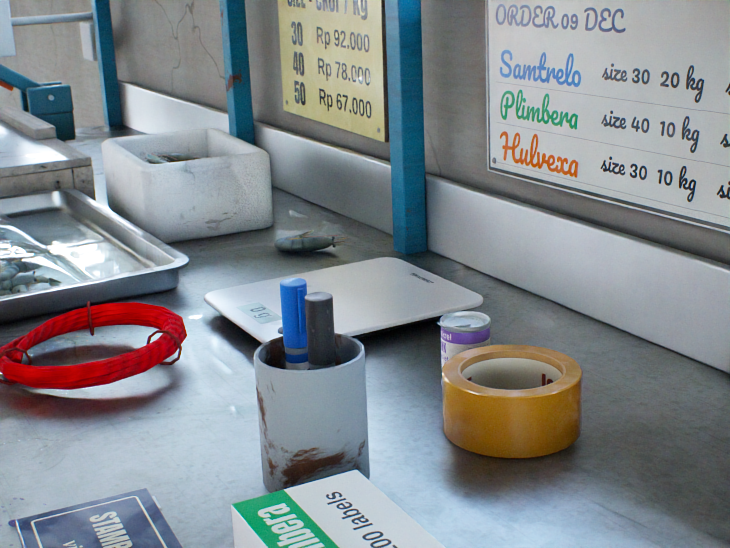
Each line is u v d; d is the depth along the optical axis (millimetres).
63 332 1050
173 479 779
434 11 1262
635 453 788
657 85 961
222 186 1391
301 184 1581
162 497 754
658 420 838
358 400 733
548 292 1112
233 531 664
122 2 2261
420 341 1019
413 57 1230
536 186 1154
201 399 912
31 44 3038
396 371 952
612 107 1016
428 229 1295
